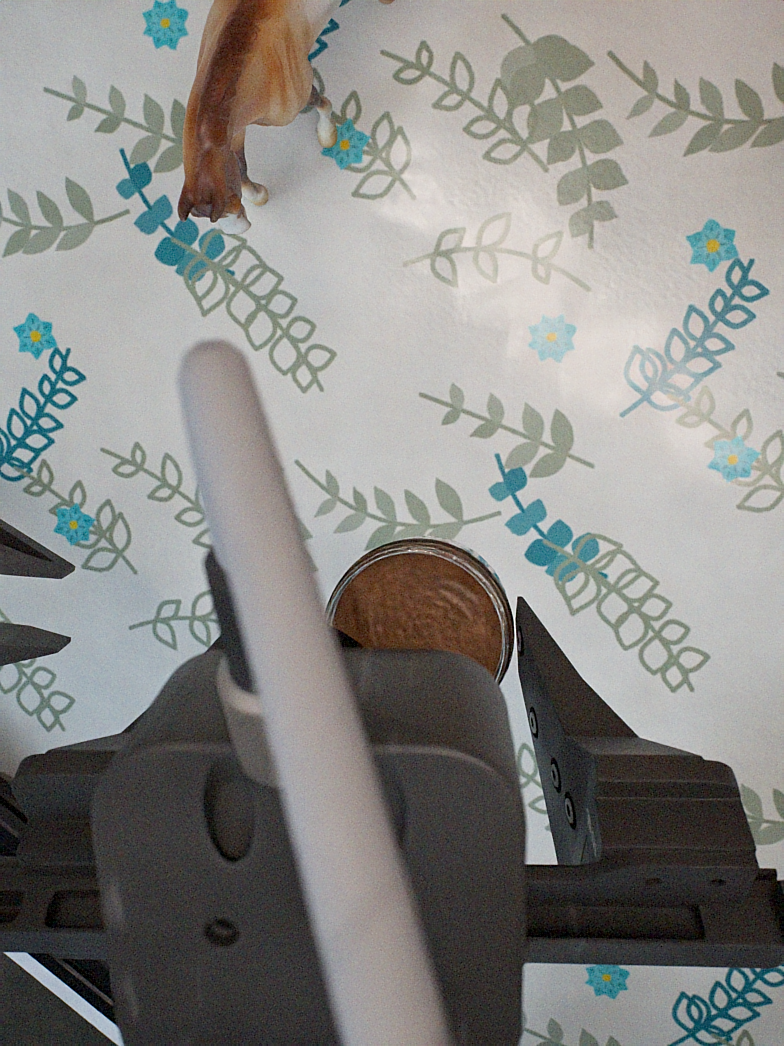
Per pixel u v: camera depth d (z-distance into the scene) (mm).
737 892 165
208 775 89
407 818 89
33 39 454
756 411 437
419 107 435
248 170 451
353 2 432
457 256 444
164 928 94
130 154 457
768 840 471
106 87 453
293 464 472
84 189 463
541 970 499
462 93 432
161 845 91
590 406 447
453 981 94
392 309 452
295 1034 97
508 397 452
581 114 426
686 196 426
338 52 436
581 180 431
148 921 94
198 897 93
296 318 459
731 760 466
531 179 434
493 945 93
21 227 471
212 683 101
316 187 448
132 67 450
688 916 175
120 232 464
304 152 446
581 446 451
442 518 466
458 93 432
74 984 506
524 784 483
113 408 480
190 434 62
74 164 462
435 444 460
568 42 422
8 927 174
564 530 459
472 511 463
